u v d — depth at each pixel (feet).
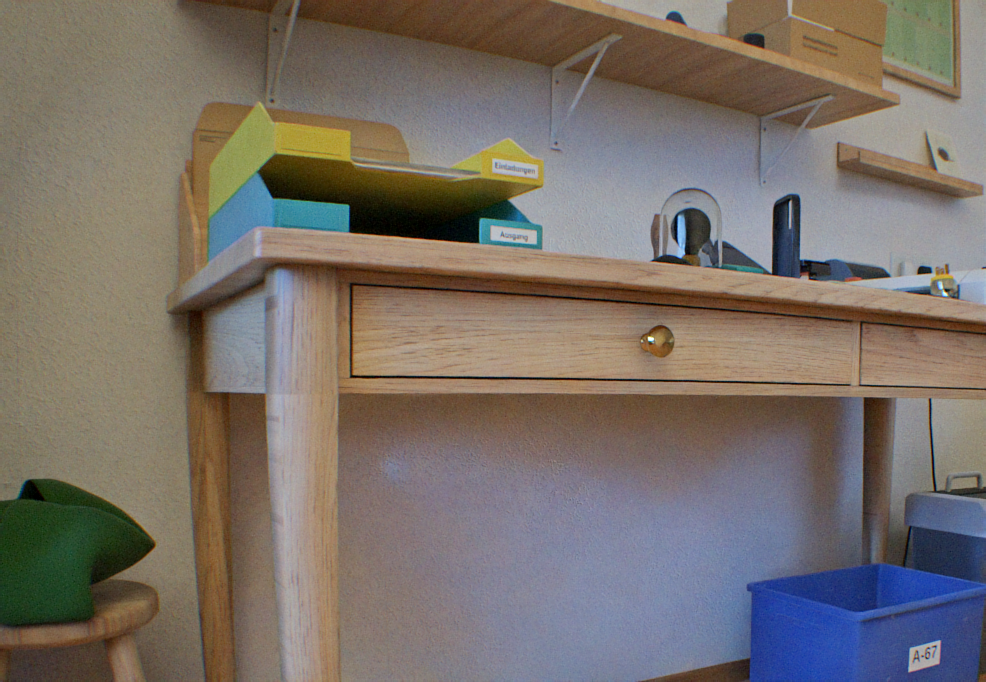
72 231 3.778
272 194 2.885
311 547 2.549
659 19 4.535
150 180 3.951
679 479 5.908
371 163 2.595
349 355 2.608
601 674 5.691
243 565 4.379
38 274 3.713
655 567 5.860
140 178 3.924
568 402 5.381
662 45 4.750
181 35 3.944
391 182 2.762
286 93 4.269
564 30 4.539
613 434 5.584
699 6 5.661
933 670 5.493
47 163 3.679
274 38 4.182
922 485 7.361
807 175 6.330
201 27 3.992
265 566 4.444
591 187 5.333
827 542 6.764
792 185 6.255
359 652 4.769
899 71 6.725
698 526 6.035
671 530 5.908
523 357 2.930
